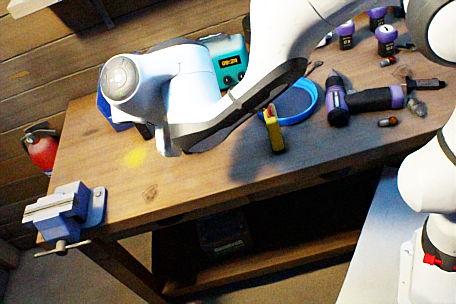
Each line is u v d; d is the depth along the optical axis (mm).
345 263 1575
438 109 889
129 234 1101
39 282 1950
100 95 1153
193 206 944
